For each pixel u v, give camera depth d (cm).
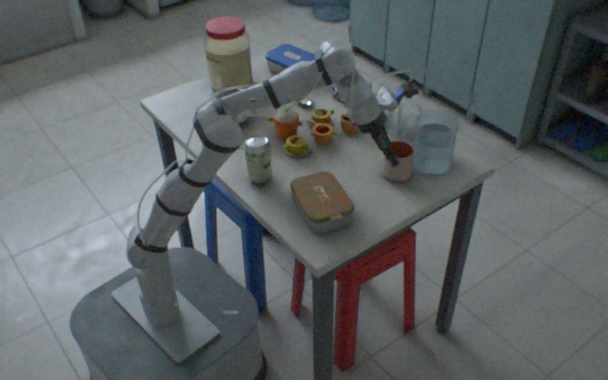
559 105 291.7
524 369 201.8
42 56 363.8
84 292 228.6
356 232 147.8
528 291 226.2
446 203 164.3
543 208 259.6
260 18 397.8
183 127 181.5
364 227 149.0
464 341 210.3
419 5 299.3
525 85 268.4
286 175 164.2
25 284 231.9
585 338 210.5
